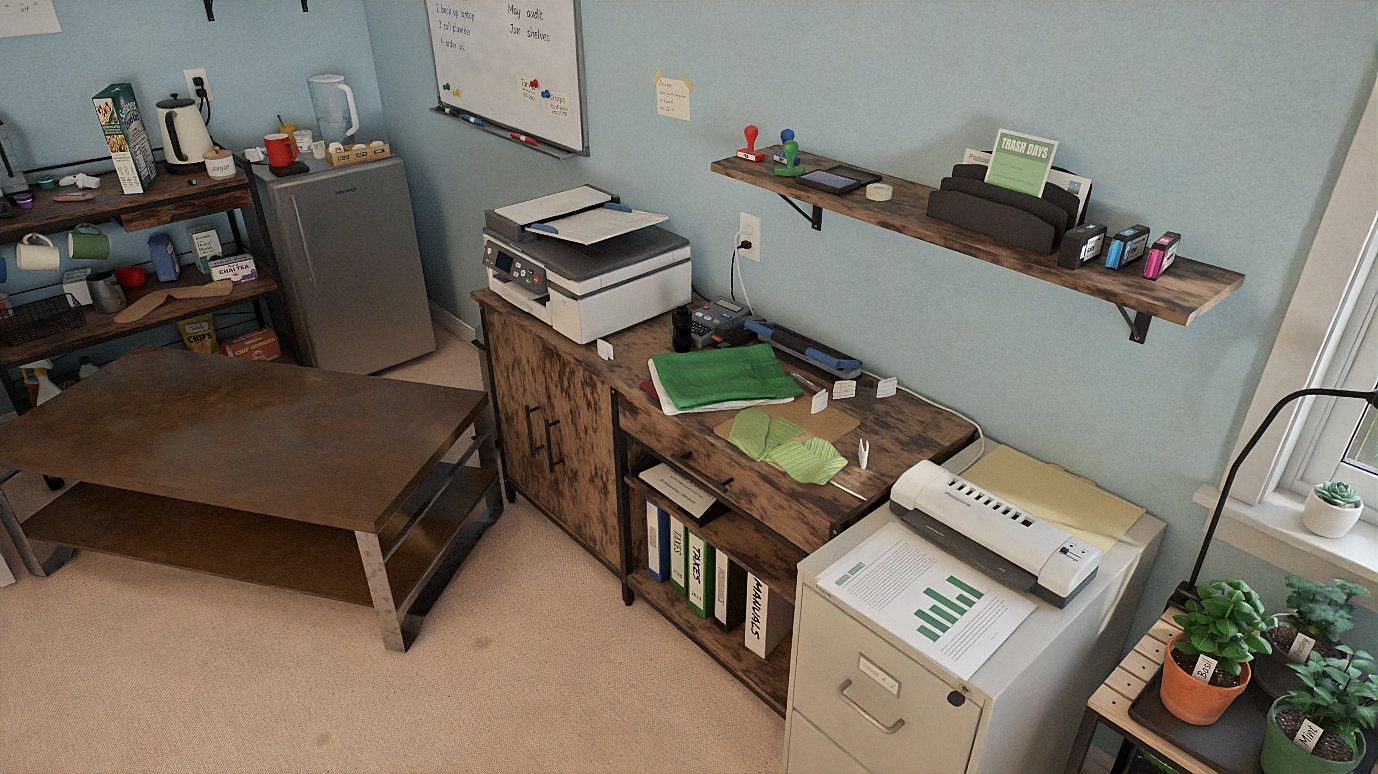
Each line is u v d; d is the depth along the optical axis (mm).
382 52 3383
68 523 2448
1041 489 1664
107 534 2407
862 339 2016
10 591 2445
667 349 2112
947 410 1870
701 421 1839
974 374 1813
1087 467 1690
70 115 2882
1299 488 1489
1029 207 1455
